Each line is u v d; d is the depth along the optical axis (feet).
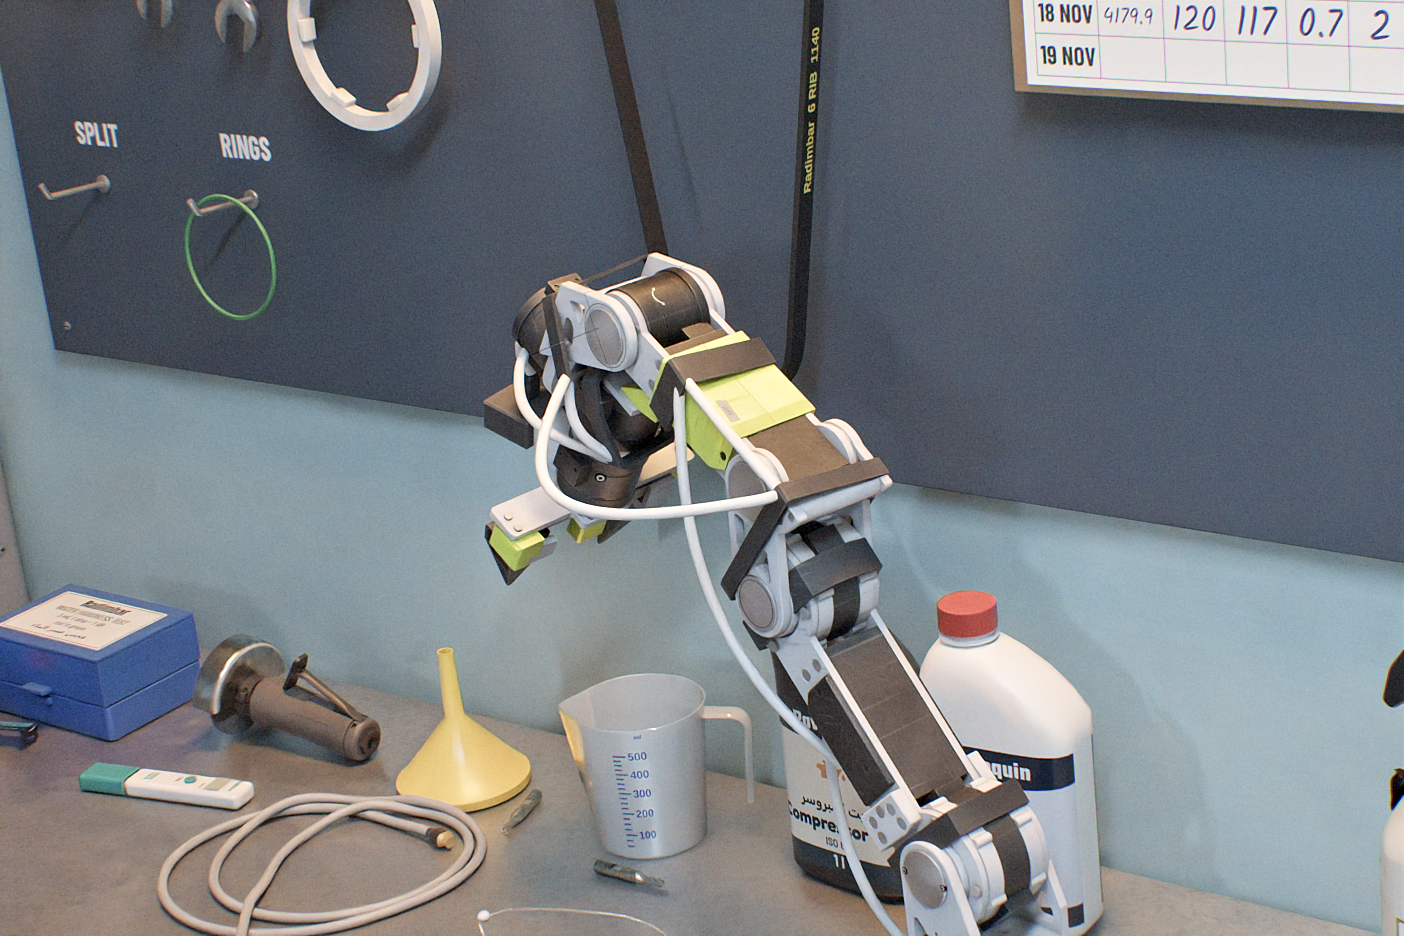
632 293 5.883
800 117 6.029
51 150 7.962
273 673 7.733
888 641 5.805
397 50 7.003
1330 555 5.929
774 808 6.977
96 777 7.459
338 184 7.294
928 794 5.771
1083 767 6.102
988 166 6.046
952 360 6.278
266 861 7.002
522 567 6.237
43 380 8.456
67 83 7.821
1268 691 6.140
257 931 6.618
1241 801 6.283
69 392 8.397
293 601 8.084
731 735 7.188
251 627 8.243
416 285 7.243
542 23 6.682
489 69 6.836
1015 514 6.398
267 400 7.857
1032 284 6.079
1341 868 6.179
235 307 7.705
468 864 6.817
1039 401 6.171
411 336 7.318
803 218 6.131
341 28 7.097
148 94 7.629
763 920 6.459
